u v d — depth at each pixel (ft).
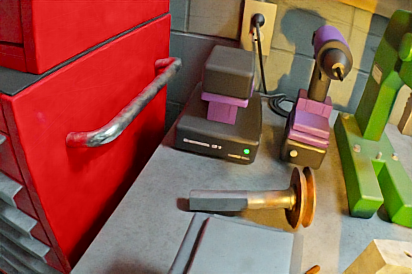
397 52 1.083
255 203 1.060
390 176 1.114
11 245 1.548
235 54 1.553
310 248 0.940
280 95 2.072
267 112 1.964
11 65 0.980
